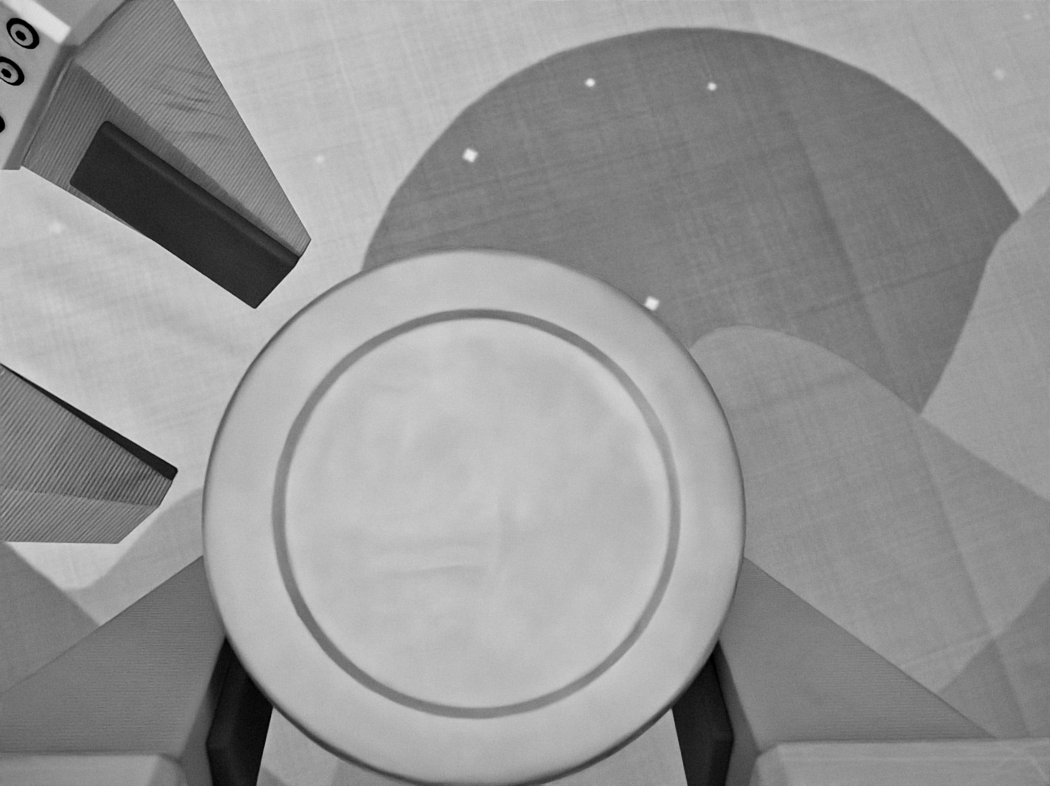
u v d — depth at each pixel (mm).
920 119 357
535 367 88
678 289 333
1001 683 321
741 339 333
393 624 83
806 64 356
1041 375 344
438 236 327
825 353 336
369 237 324
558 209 334
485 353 88
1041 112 364
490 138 336
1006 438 338
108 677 85
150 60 122
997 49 367
